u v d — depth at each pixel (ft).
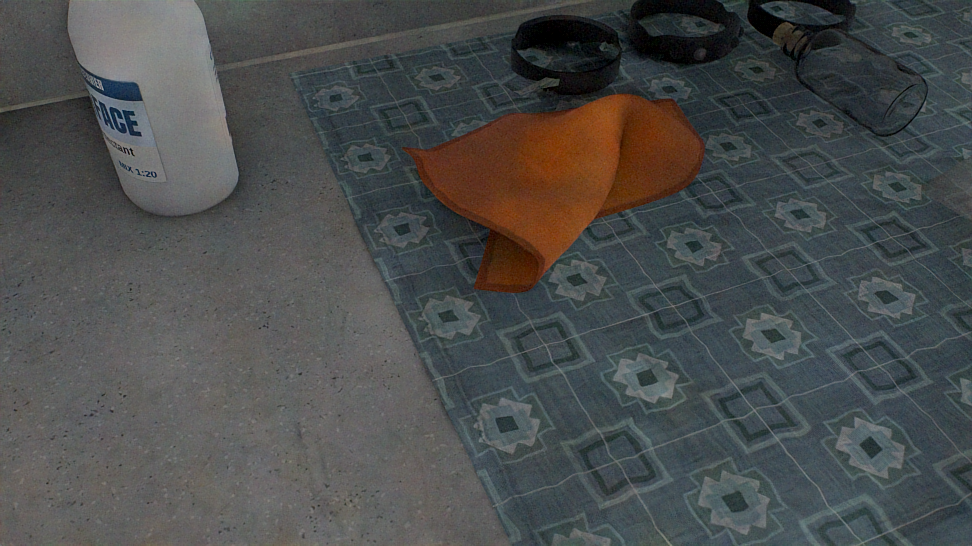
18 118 1.660
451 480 1.099
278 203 1.490
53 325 1.277
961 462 1.127
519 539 1.038
